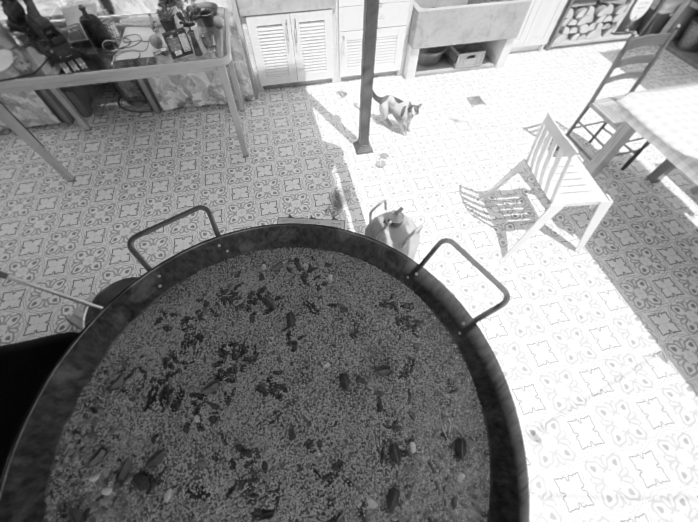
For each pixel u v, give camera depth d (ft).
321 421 2.548
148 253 6.920
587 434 5.118
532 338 5.956
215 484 2.336
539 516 4.565
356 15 8.989
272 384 2.684
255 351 2.847
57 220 7.394
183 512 2.259
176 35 6.100
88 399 2.652
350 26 9.187
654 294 6.456
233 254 3.396
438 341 2.928
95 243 7.054
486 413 2.593
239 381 2.702
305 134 9.109
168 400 2.641
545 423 5.199
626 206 7.717
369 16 6.039
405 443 2.486
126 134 9.066
